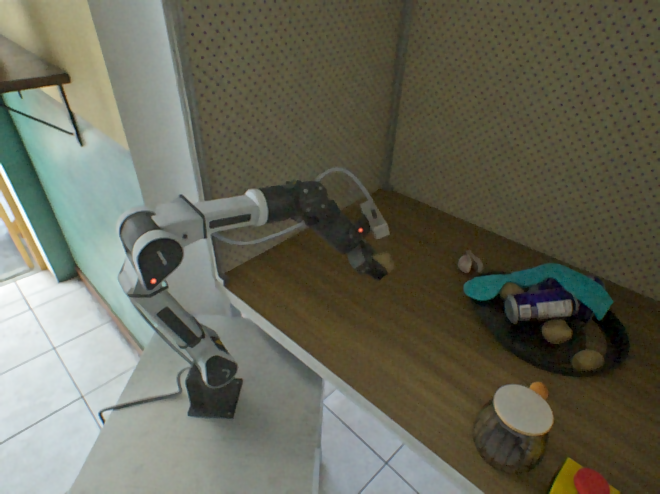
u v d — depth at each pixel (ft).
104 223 4.031
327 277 3.307
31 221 6.058
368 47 3.422
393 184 4.472
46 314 6.201
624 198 3.046
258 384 2.815
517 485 2.071
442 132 3.814
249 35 2.577
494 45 3.205
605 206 3.152
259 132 2.963
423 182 4.193
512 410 1.974
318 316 2.960
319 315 2.968
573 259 3.487
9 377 5.319
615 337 2.866
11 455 4.536
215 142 2.729
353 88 3.504
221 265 3.168
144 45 2.434
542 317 2.675
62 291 6.604
